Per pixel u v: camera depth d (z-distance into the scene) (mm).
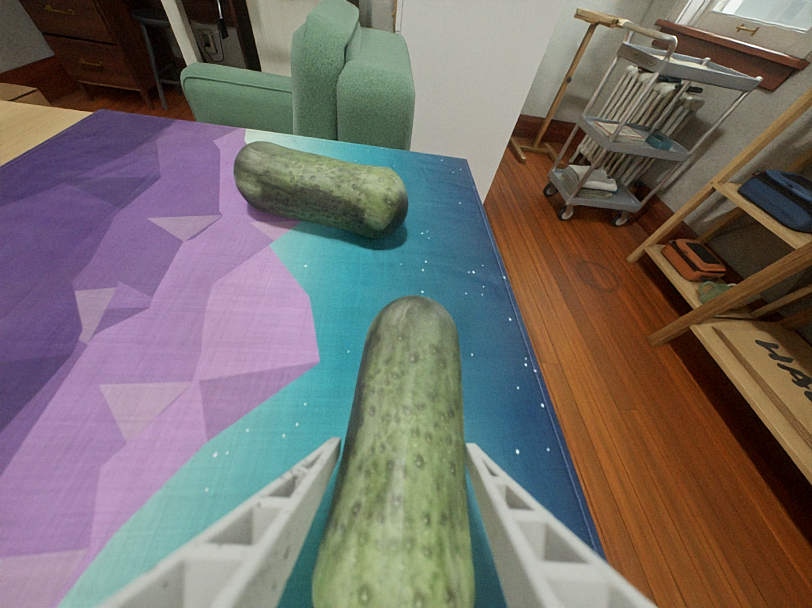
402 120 522
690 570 739
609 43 2017
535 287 1324
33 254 178
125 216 210
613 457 890
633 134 1430
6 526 105
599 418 965
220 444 131
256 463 128
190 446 129
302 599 105
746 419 1049
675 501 838
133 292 172
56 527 107
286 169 199
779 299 1161
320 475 88
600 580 51
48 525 107
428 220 264
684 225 1580
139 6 1674
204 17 1811
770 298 1231
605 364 1109
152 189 233
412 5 912
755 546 796
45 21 1467
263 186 203
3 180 214
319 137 561
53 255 180
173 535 110
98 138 266
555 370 1057
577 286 1372
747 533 813
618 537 760
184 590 53
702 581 729
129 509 113
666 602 692
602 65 2119
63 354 145
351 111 506
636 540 762
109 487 116
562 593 51
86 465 119
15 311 154
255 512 69
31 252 179
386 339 126
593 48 2036
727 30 1520
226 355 157
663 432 968
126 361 147
